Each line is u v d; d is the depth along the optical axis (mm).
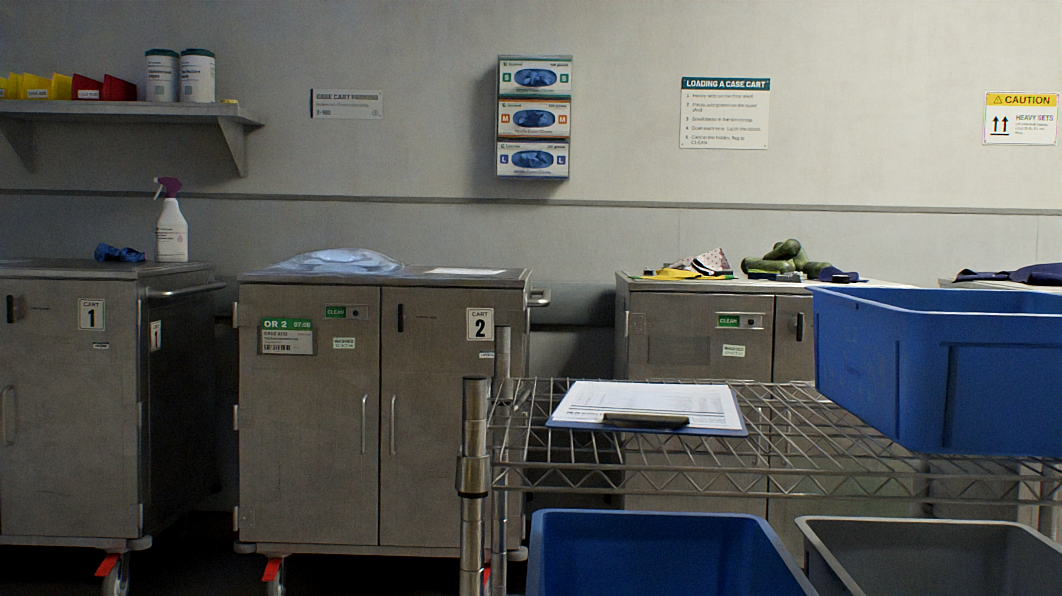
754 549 1436
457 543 2808
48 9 3432
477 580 992
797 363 2742
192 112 3143
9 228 3492
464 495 983
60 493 2828
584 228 3435
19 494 2832
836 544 1450
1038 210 3384
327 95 3425
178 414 3111
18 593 3013
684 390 1373
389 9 3399
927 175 3389
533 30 3390
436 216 3446
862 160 3391
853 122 3383
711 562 1456
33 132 3461
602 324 3437
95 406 2806
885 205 3401
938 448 1030
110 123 3455
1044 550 1360
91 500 2827
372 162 3440
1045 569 1354
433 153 3431
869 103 3377
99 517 2830
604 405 1249
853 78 3372
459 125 3422
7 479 2831
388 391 2781
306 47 3417
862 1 3352
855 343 1212
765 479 2769
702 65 3383
